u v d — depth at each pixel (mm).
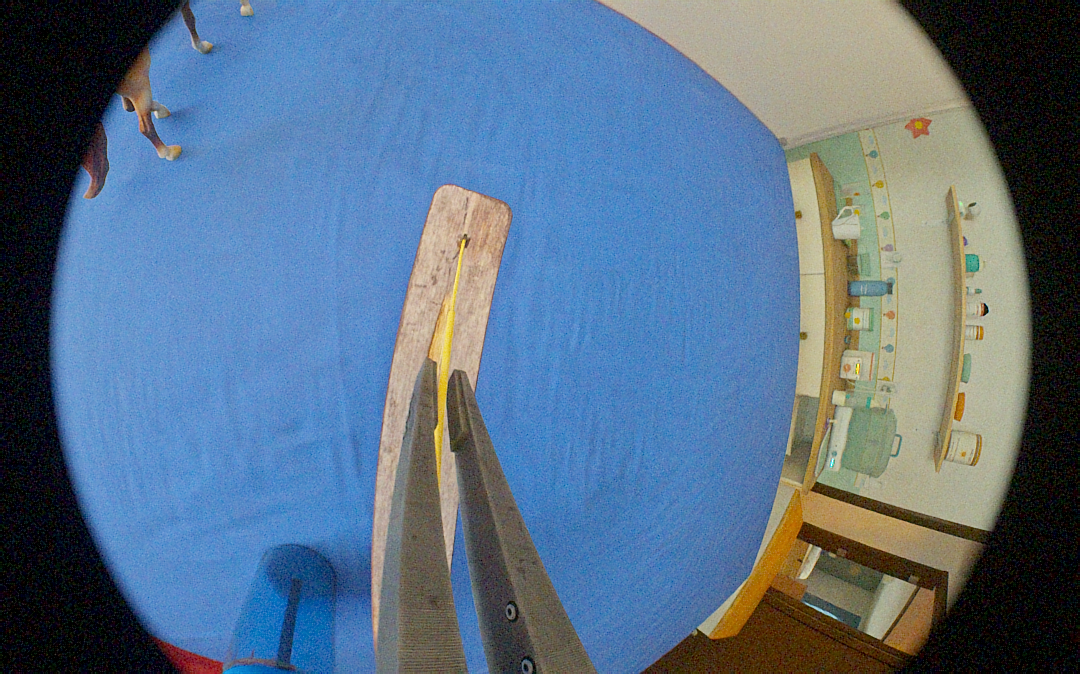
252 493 158
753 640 1036
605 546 331
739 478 499
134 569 83
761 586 1014
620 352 313
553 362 276
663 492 374
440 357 127
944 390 615
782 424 598
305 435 181
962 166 417
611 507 328
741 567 617
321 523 185
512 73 234
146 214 105
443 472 122
